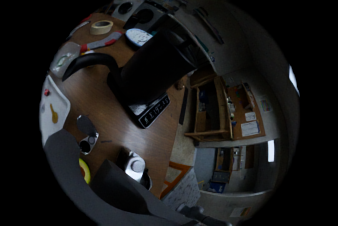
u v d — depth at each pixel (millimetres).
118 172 50
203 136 1869
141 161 123
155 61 97
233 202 500
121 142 173
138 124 210
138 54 101
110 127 160
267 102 859
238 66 1687
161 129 275
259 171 1279
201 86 2243
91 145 102
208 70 1954
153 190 193
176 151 1379
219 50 1547
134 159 115
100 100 148
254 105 1050
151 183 144
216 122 1788
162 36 69
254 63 1155
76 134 90
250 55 1081
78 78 94
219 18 581
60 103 54
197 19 874
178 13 797
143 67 108
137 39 236
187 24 1106
